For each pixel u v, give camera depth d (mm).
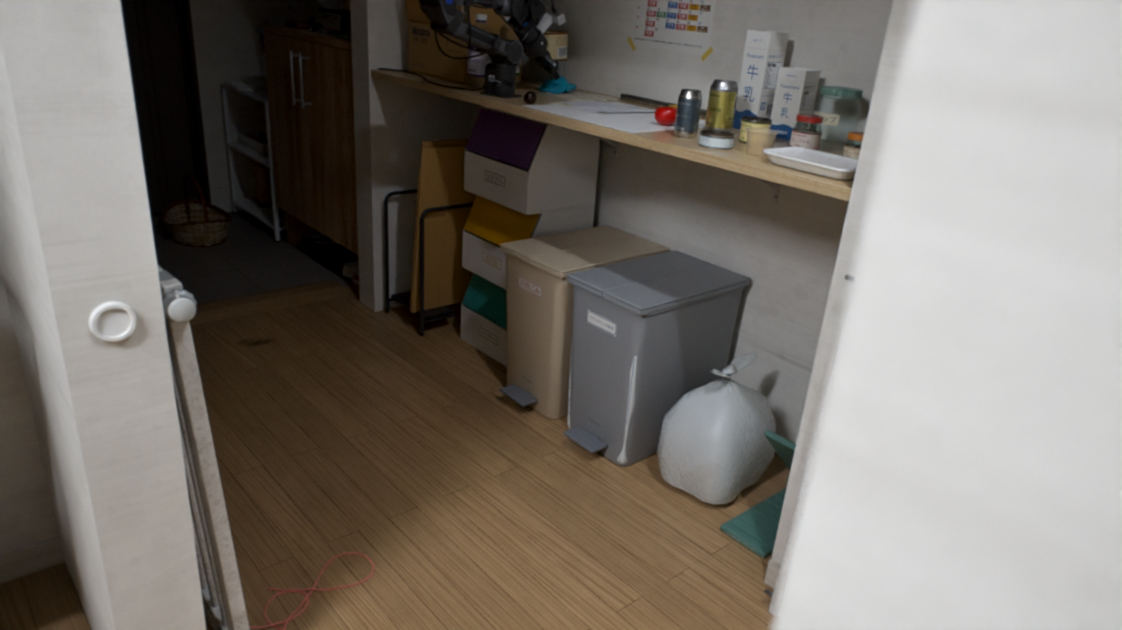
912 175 125
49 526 1588
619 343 1977
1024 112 111
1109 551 114
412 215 2916
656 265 2186
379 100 2675
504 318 2565
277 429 2147
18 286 1218
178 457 1125
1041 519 120
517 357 2349
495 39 2107
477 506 1895
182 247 3457
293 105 3152
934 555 135
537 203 2360
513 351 2358
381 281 2926
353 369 2506
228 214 3672
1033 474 120
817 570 155
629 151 2427
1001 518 125
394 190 2831
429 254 2709
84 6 874
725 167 1592
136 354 1038
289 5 3848
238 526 1764
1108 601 116
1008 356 119
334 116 2894
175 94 3735
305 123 3100
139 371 1048
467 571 1682
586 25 2459
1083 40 104
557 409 2292
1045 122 109
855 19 1802
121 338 1011
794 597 161
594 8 2418
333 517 1817
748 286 2184
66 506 1353
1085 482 115
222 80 3775
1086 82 105
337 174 2974
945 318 125
